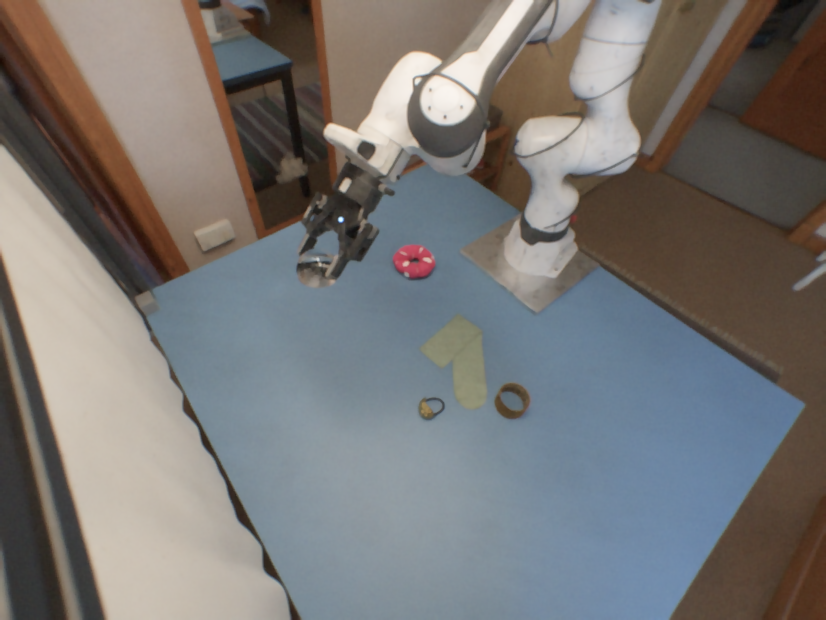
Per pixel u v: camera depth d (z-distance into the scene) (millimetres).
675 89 2392
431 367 905
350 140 521
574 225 2431
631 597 654
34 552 104
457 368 902
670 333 981
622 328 986
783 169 2871
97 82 1106
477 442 803
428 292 1038
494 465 776
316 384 871
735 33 2155
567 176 2189
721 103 3487
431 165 591
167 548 348
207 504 571
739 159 2941
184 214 1516
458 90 453
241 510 1428
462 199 1279
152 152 1306
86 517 256
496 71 461
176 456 539
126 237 1864
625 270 2210
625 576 671
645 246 2335
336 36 1453
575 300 1036
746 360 1869
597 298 1043
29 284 400
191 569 355
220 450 779
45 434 141
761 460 797
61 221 713
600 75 708
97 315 569
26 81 1139
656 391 883
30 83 1117
